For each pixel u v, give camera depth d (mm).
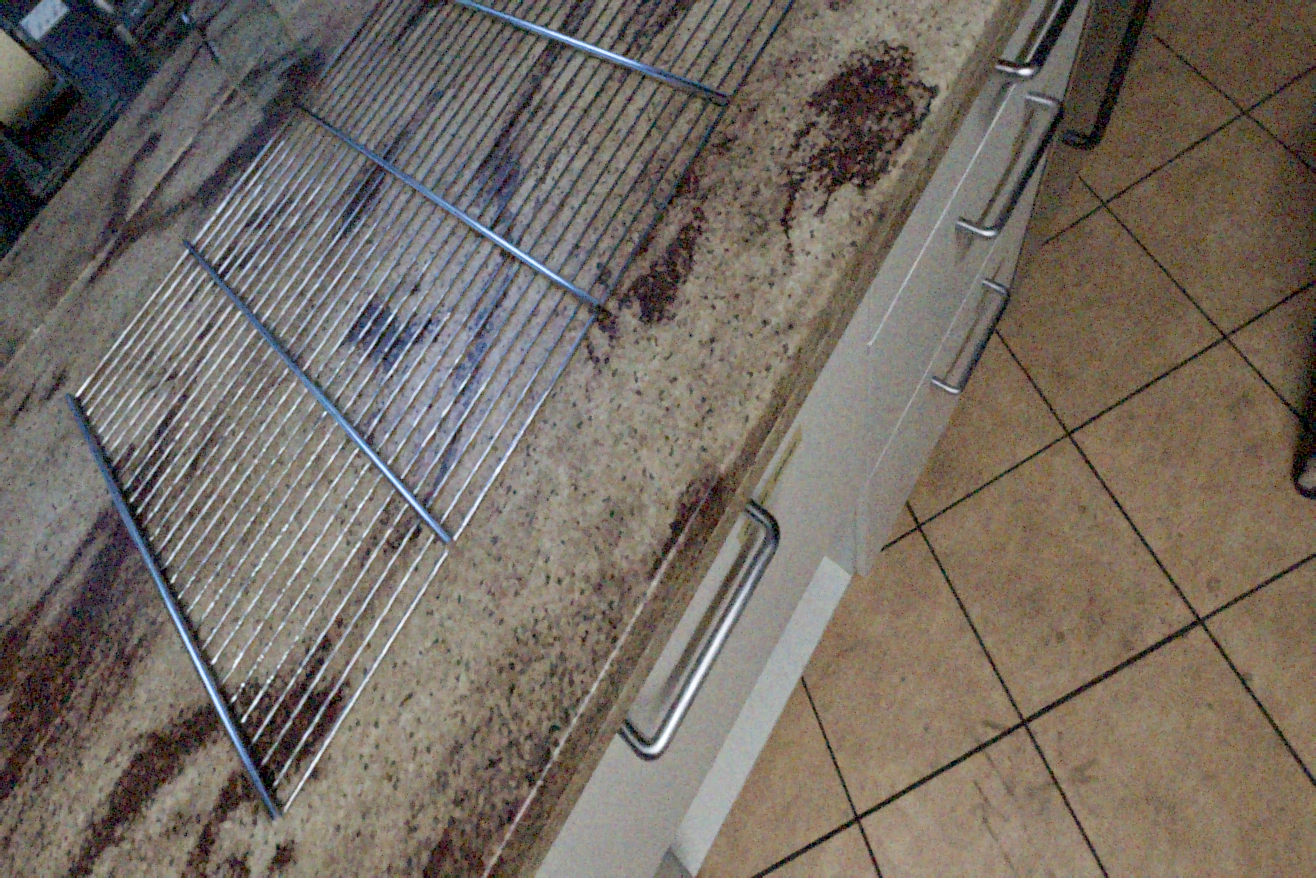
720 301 331
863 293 360
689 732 538
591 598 295
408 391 383
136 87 679
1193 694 924
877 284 468
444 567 329
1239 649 925
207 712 346
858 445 620
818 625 1012
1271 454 996
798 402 345
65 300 564
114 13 739
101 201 610
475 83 471
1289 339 1045
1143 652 963
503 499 332
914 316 597
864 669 1078
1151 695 939
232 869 307
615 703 307
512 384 358
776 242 333
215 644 362
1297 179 1129
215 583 379
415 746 298
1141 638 968
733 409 306
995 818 948
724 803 965
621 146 397
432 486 351
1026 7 394
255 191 519
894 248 467
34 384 530
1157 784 902
